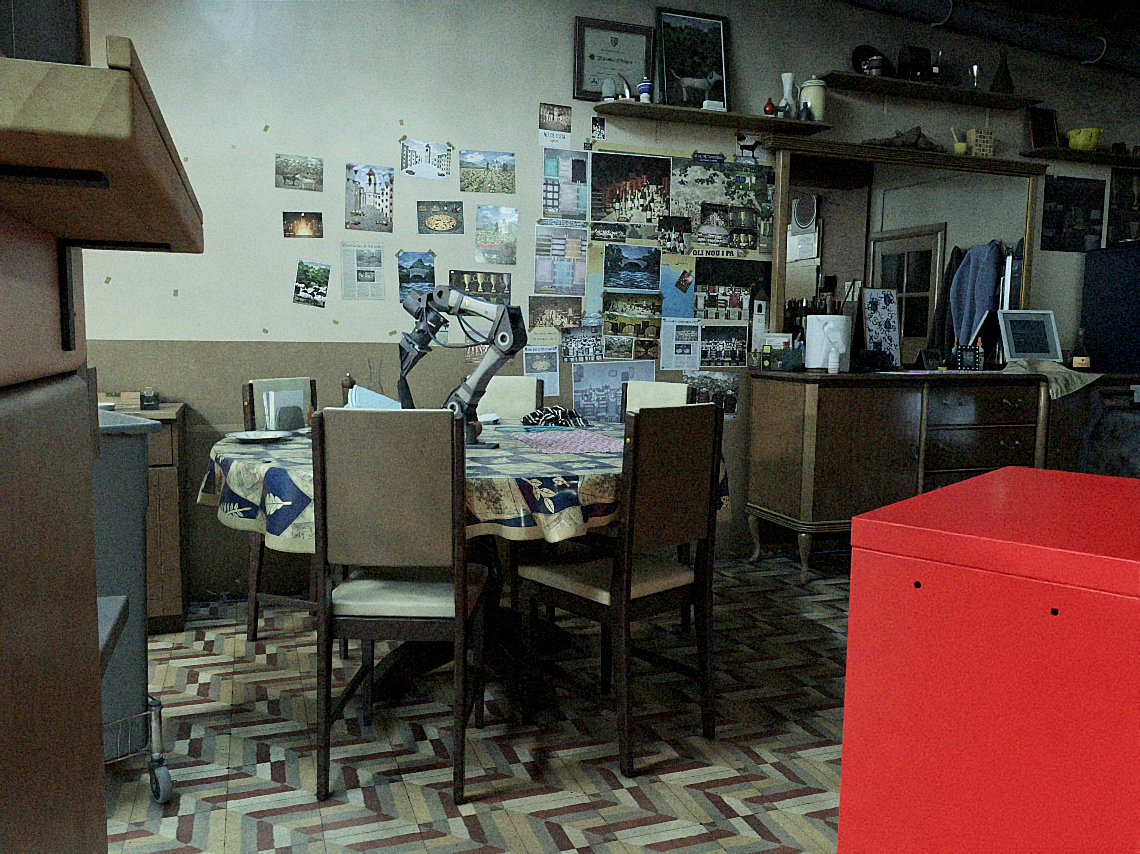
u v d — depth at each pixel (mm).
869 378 3856
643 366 4082
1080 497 1203
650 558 2457
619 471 2171
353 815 2001
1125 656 870
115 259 3309
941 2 4272
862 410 3890
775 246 4182
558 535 2052
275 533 2107
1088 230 4905
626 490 2123
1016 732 943
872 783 1056
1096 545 920
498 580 2791
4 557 363
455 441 1966
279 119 3450
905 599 1013
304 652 3011
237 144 3409
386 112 3582
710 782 2173
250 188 3441
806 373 3883
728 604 3622
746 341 4250
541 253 3861
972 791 978
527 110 3776
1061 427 4300
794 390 3915
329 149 3523
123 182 290
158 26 3277
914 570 1004
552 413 3261
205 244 3407
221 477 2387
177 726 2436
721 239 4147
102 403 3105
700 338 4166
